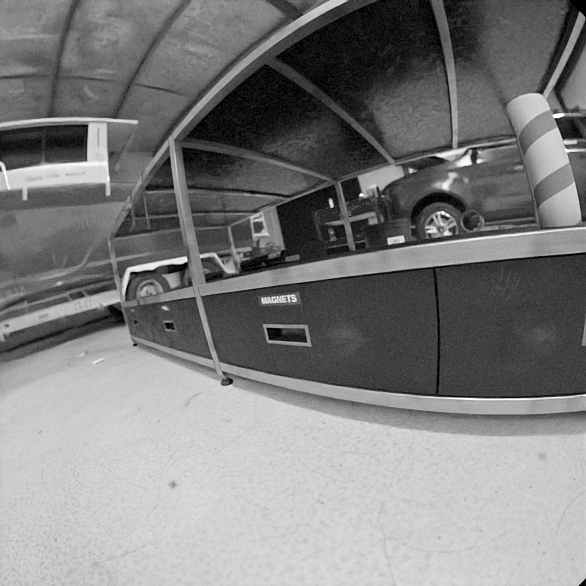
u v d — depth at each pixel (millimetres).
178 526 223
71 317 4545
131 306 1273
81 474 305
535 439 185
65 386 835
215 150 729
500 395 232
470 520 139
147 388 752
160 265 3034
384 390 367
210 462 372
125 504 252
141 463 366
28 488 211
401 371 337
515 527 92
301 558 168
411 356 322
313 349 443
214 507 264
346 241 2443
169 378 823
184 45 2548
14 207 1384
